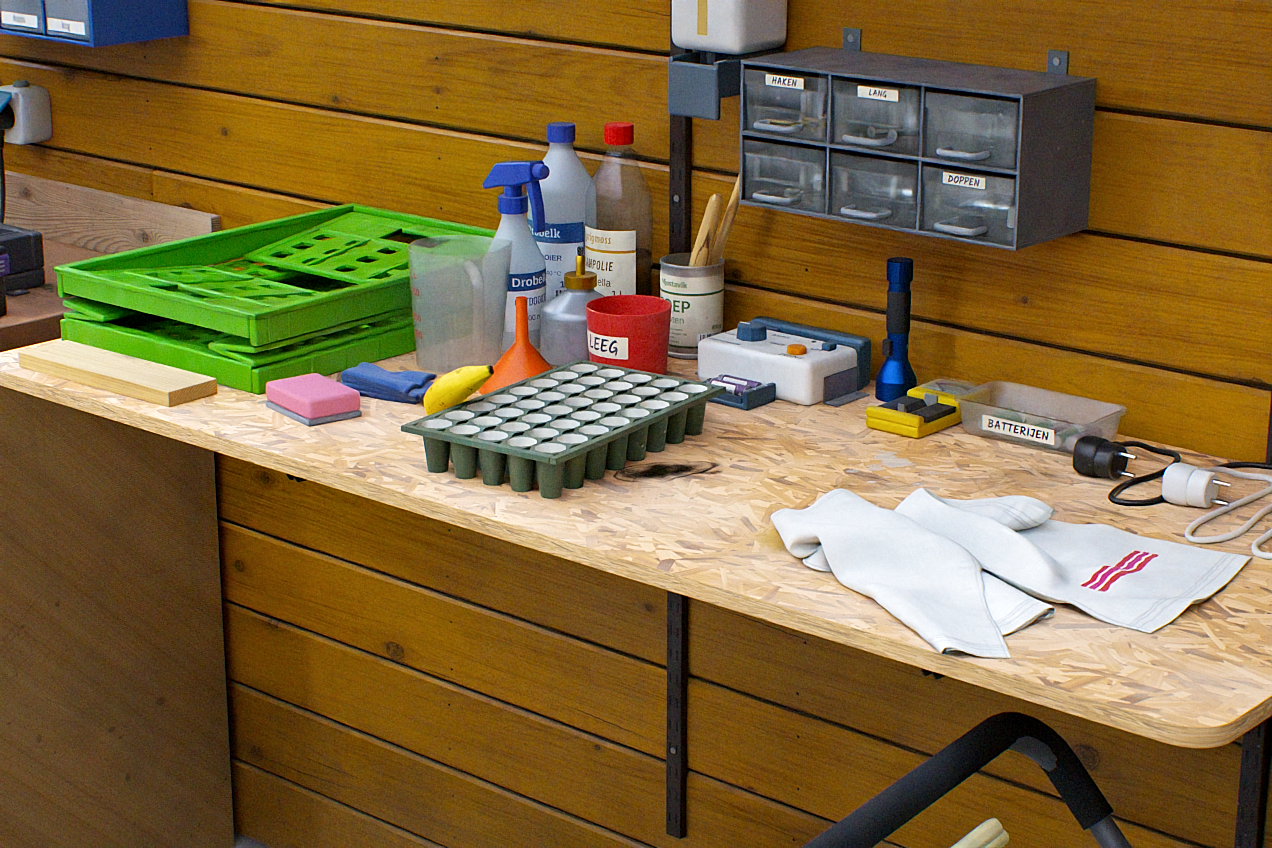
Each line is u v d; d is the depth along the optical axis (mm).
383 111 3150
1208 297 2416
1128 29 2408
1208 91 2365
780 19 2663
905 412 2509
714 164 2800
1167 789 2580
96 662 3425
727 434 2503
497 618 3223
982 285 2591
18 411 3239
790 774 2935
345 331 2758
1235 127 2364
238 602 3595
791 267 2759
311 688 3525
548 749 3215
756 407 2594
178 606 3522
